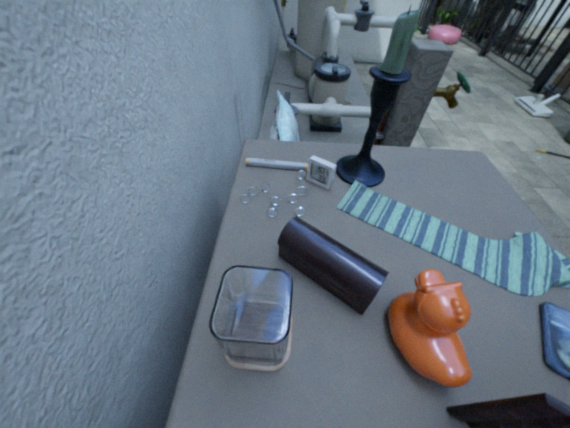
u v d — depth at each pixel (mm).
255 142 531
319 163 415
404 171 485
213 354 264
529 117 1866
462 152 538
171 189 380
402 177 473
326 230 381
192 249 477
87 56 213
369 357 268
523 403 164
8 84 154
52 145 186
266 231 375
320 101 1229
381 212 407
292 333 281
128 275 285
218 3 558
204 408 234
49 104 182
